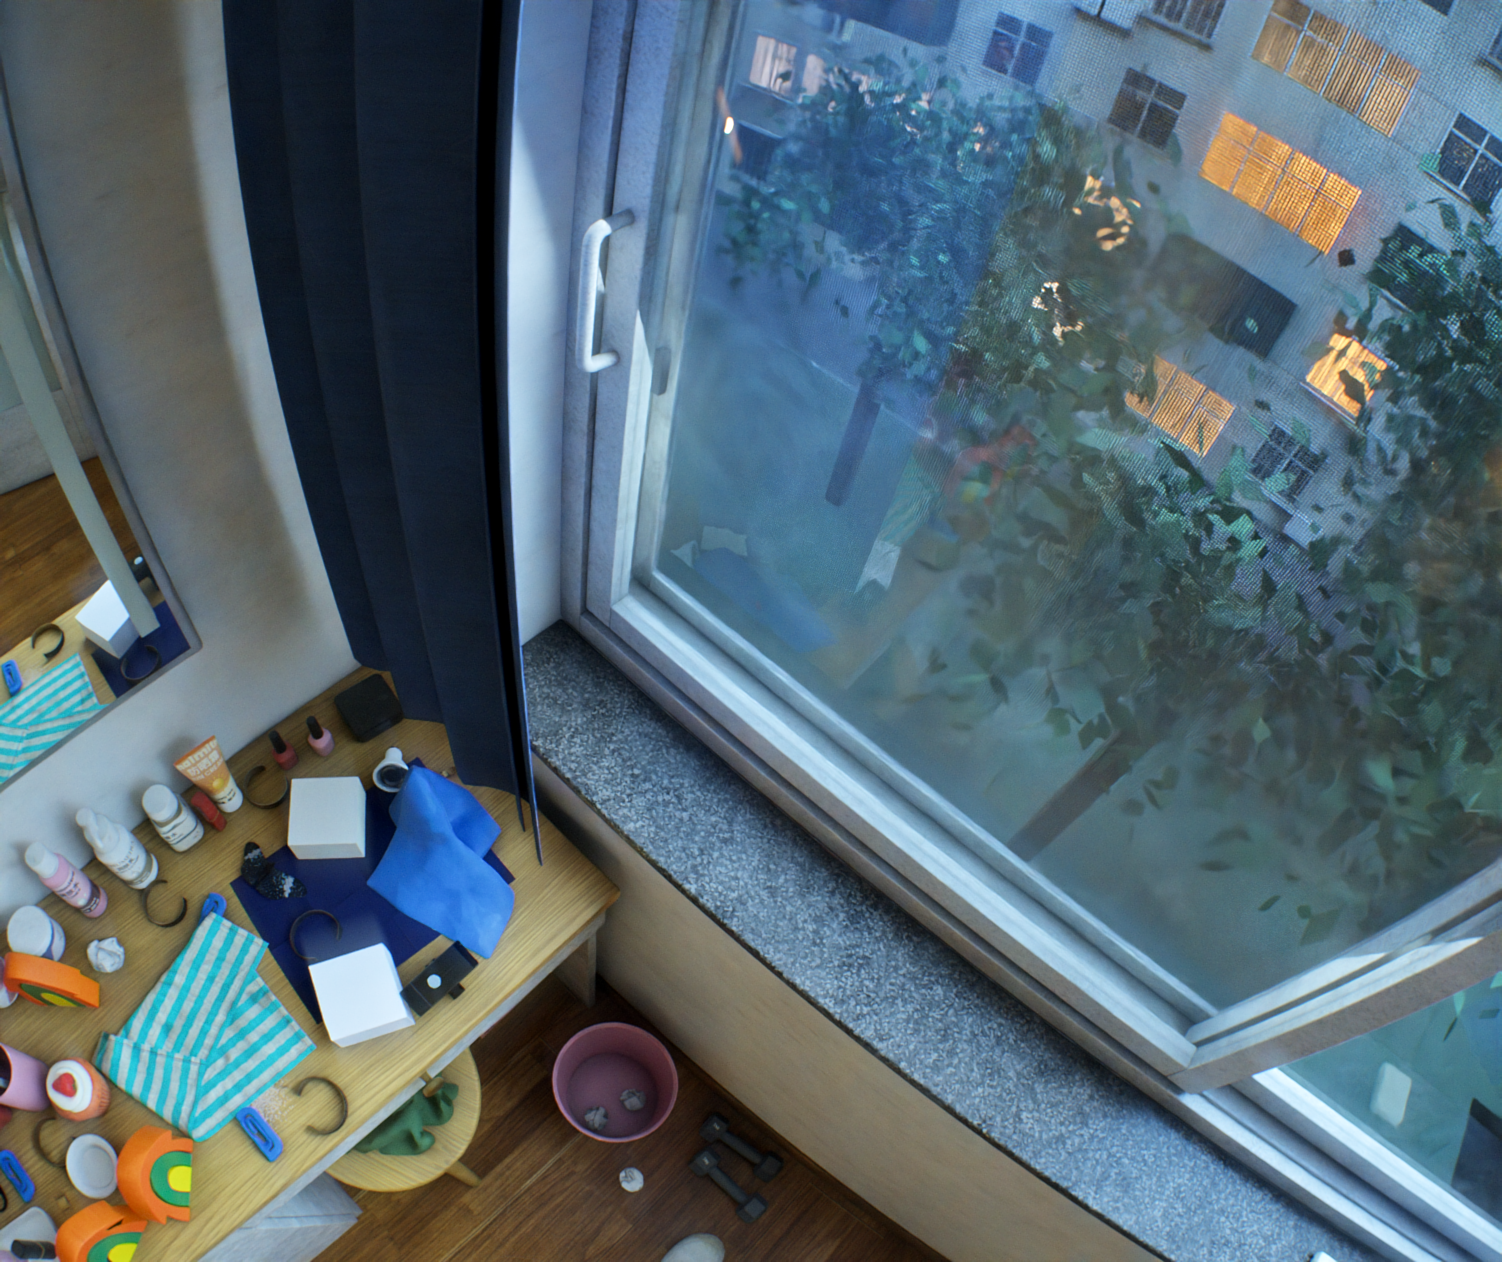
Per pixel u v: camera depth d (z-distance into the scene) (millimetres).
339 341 469
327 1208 990
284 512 806
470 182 334
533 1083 1390
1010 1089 715
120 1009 689
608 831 951
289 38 319
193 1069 675
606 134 535
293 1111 686
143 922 762
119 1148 588
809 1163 1330
